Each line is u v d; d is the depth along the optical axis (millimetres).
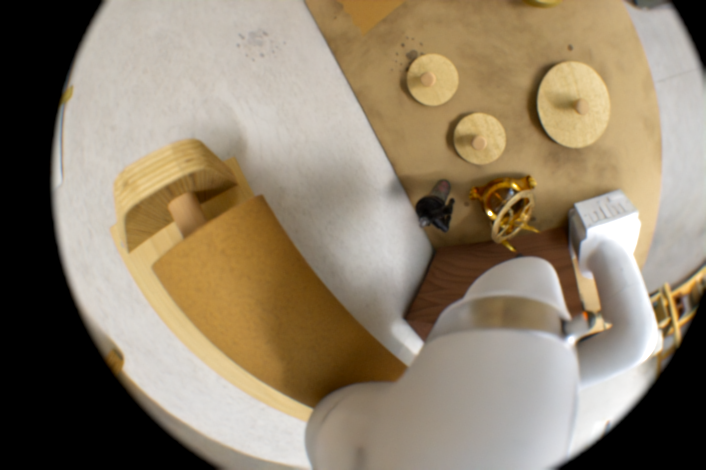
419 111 332
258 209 94
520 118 254
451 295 293
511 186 283
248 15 211
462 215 378
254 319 65
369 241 311
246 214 83
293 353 70
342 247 268
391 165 418
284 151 237
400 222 389
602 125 174
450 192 370
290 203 226
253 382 97
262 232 88
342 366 86
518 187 286
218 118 172
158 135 110
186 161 61
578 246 218
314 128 285
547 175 264
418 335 299
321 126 297
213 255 61
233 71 191
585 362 82
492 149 286
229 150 179
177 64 125
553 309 50
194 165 65
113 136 60
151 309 64
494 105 267
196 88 149
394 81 328
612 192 199
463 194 359
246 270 71
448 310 81
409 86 307
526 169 280
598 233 182
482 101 274
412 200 423
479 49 239
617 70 129
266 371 60
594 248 191
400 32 280
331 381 76
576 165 230
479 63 249
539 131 246
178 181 59
